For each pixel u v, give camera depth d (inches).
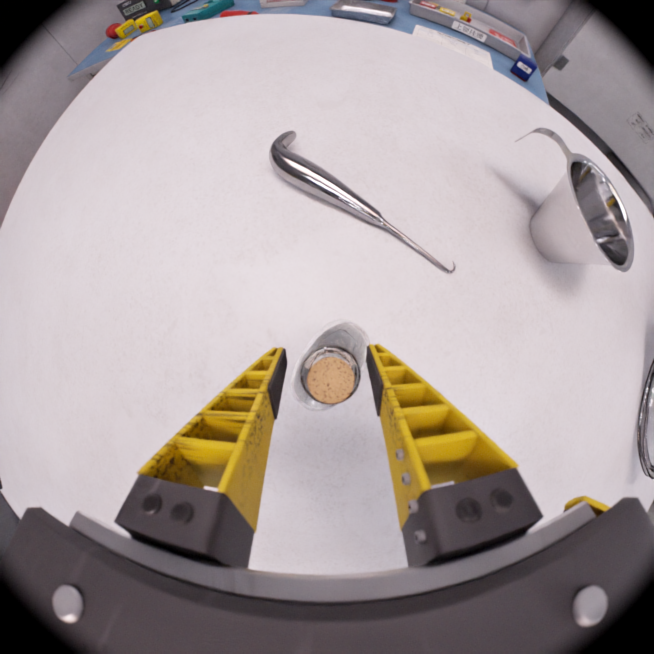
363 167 6.75
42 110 11.85
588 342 6.45
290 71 7.05
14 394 6.35
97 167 6.89
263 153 6.79
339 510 6.23
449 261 6.59
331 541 6.16
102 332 6.51
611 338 6.45
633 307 6.52
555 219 5.03
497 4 8.63
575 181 4.78
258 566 6.08
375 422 6.38
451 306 6.53
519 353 6.45
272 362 3.38
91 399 6.39
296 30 7.31
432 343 6.48
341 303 6.54
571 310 6.52
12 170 12.60
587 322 6.49
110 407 6.38
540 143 6.91
